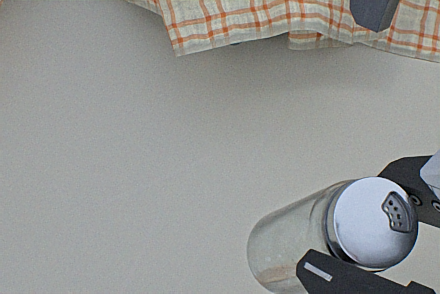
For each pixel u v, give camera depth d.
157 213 0.753
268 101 0.786
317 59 0.800
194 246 0.745
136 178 0.763
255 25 0.723
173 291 0.733
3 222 0.749
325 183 0.764
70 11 0.811
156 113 0.781
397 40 0.805
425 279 0.739
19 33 0.804
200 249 0.744
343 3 0.717
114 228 0.749
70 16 0.810
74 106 0.782
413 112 0.785
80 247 0.743
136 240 0.746
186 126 0.778
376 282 0.520
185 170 0.765
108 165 0.766
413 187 0.554
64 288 0.732
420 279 0.739
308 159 0.770
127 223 0.750
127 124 0.778
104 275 0.736
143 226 0.749
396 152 0.773
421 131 0.780
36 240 0.744
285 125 0.780
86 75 0.792
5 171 0.763
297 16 0.702
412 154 0.773
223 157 0.770
